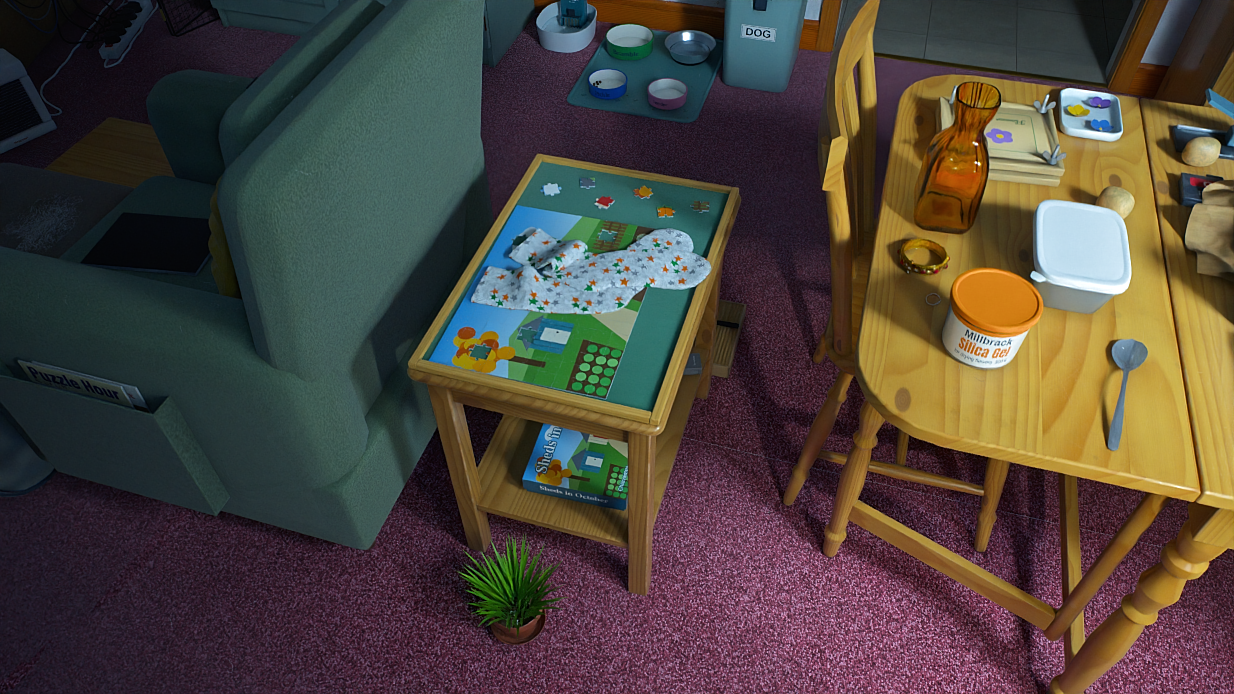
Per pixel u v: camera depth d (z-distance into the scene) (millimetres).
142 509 1892
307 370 1386
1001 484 1669
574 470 1688
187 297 1462
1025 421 1079
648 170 2677
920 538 1597
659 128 2826
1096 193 1375
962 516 1856
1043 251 1183
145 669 1657
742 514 1866
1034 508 1867
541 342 1427
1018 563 1782
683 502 1888
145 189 1953
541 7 3330
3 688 1633
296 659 1666
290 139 1181
